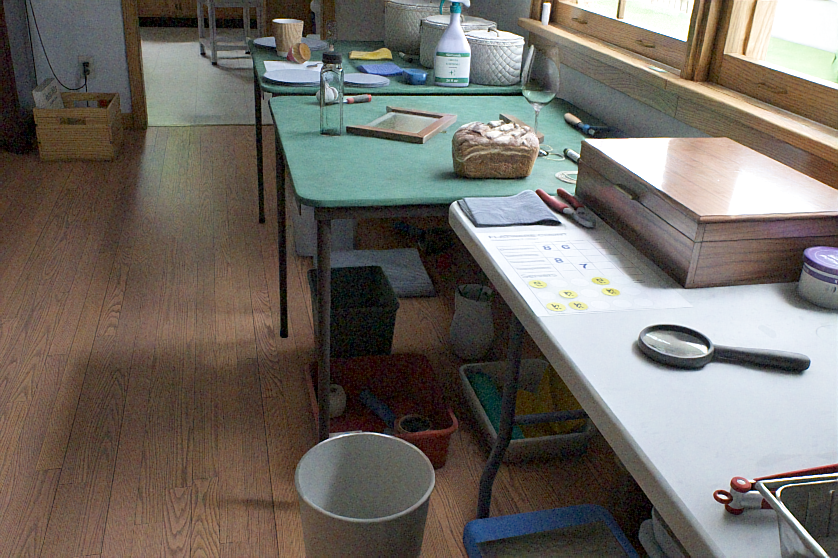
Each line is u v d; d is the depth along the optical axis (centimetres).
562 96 240.5
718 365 91.9
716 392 86.7
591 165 136.1
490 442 197.1
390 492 156.9
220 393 213.1
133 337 237.2
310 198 144.6
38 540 162.3
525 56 267.6
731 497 68.3
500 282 112.4
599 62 213.1
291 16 608.0
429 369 206.6
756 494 68.0
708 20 168.2
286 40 266.1
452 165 167.2
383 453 154.6
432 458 186.8
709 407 83.9
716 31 170.2
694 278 110.0
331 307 235.6
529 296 105.6
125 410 204.0
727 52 168.4
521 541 144.8
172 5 753.9
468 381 211.8
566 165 171.6
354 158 168.1
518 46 241.6
